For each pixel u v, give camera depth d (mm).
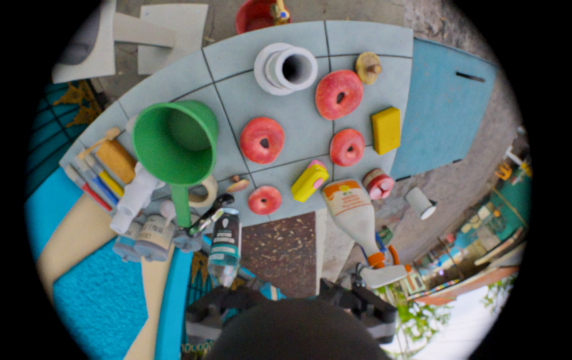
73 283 186
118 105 187
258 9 487
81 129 486
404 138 334
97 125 194
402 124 290
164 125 225
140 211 373
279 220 1174
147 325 390
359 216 301
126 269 404
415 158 387
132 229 384
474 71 176
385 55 192
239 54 185
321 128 288
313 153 327
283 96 240
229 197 365
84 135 195
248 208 423
